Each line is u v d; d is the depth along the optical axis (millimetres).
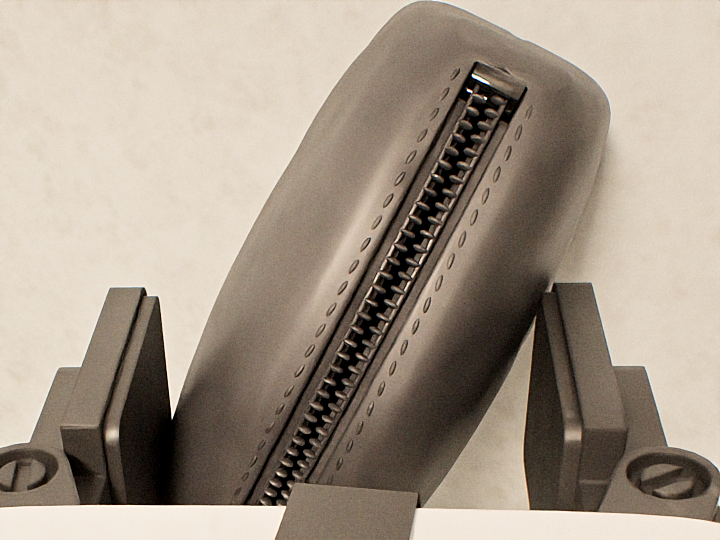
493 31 167
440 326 162
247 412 172
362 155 162
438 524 122
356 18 213
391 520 122
